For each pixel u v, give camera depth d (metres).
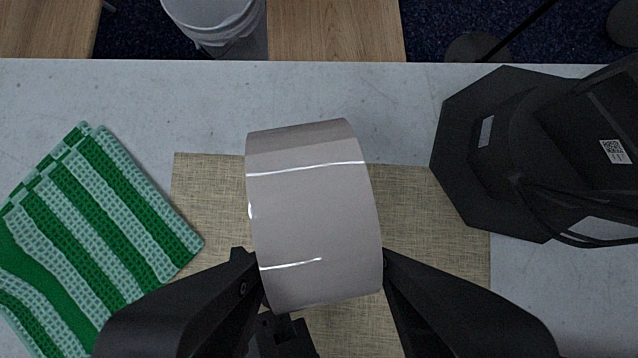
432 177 0.343
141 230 0.339
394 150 0.349
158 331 0.064
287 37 0.705
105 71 0.367
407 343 0.100
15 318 0.339
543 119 0.256
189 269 0.342
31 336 0.337
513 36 0.913
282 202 0.106
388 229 0.340
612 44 1.142
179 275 0.342
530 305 0.330
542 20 1.158
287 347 0.162
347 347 0.330
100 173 0.346
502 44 0.966
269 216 0.104
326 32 0.703
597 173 0.240
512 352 0.061
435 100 0.352
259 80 0.361
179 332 0.064
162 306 0.072
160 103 0.362
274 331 0.190
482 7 1.169
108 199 0.344
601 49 1.141
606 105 0.205
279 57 0.701
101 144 0.350
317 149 0.116
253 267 0.109
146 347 0.062
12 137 0.363
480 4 1.170
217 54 1.000
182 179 0.351
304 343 0.167
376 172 0.346
